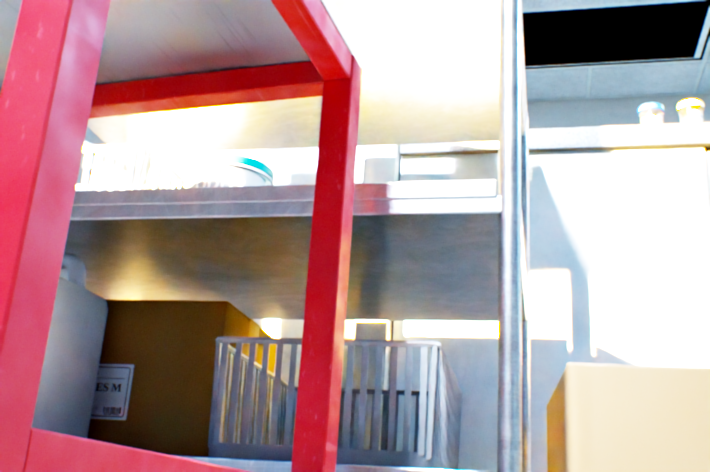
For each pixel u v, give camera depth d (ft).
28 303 1.302
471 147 5.314
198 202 3.364
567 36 15.069
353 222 3.281
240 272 4.039
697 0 13.849
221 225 3.414
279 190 3.303
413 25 3.919
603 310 4.849
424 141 5.066
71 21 1.438
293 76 3.030
